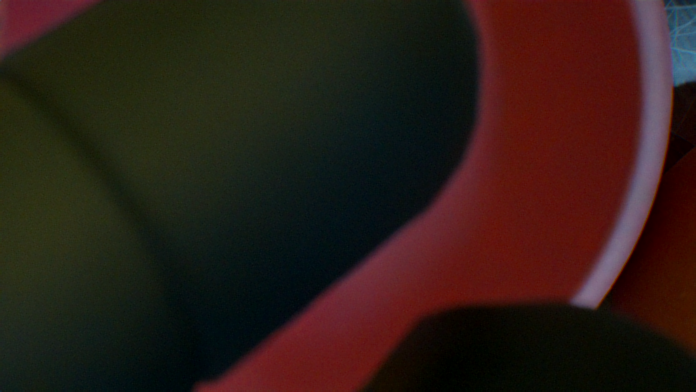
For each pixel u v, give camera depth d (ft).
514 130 0.510
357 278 0.578
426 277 0.548
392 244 0.566
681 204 0.378
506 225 0.511
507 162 0.515
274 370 0.543
